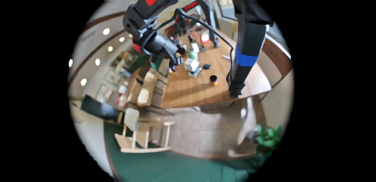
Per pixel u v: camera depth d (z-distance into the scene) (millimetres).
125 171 161
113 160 200
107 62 3187
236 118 691
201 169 354
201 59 541
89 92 1855
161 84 1971
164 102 505
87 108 814
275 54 182
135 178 140
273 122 261
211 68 442
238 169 191
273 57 213
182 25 480
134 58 3396
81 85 1115
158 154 652
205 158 572
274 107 288
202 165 424
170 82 590
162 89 1824
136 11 71
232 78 185
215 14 1027
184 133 959
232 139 576
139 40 148
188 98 419
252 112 587
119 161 234
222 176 190
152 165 374
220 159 469
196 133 874
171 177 249
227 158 442
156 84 2124
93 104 1051
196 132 883
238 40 99
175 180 217
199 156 646
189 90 446
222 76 369
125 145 420
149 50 170
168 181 199
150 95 814
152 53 192
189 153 732
